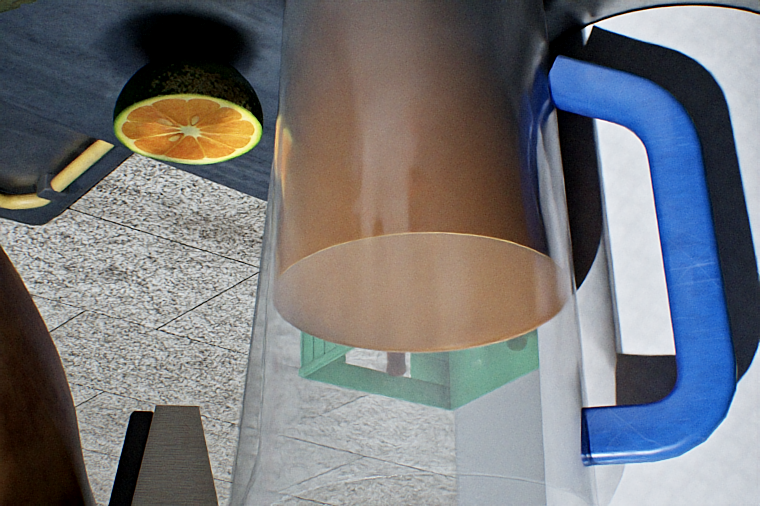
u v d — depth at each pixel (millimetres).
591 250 677
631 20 703
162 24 709
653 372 642
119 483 134
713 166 670
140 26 710
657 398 638
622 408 607
